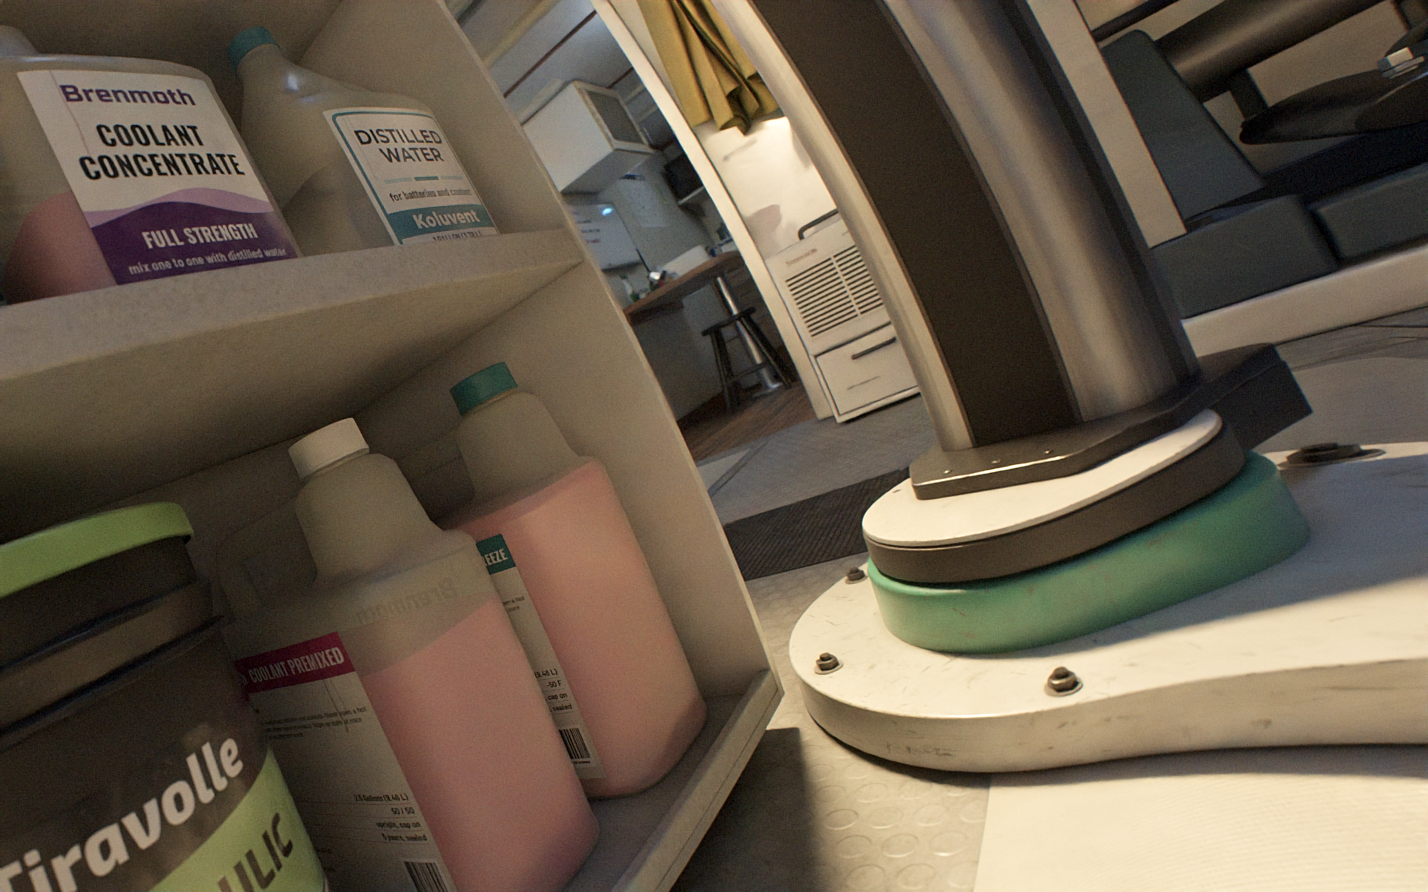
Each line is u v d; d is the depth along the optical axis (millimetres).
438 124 564
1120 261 336
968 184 399
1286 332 582
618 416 593
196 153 409
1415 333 502
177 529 365
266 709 531
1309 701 230
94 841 279
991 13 339
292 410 639
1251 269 592
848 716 465
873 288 1415
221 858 310
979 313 439
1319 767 225
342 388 645
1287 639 242
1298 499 317
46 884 270
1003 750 334
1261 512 283
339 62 671
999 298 415
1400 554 261
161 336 325
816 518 1040
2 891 265
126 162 378
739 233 1813
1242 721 240
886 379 1469
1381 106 557
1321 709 229
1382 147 823
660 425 566
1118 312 339
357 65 657
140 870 285
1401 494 293
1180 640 271
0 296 523
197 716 329
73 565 294
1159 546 294
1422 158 816
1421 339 492
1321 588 259
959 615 411
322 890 374
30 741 276
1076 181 337
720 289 3347
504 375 559
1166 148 705
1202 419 308
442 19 568
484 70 565
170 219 383
